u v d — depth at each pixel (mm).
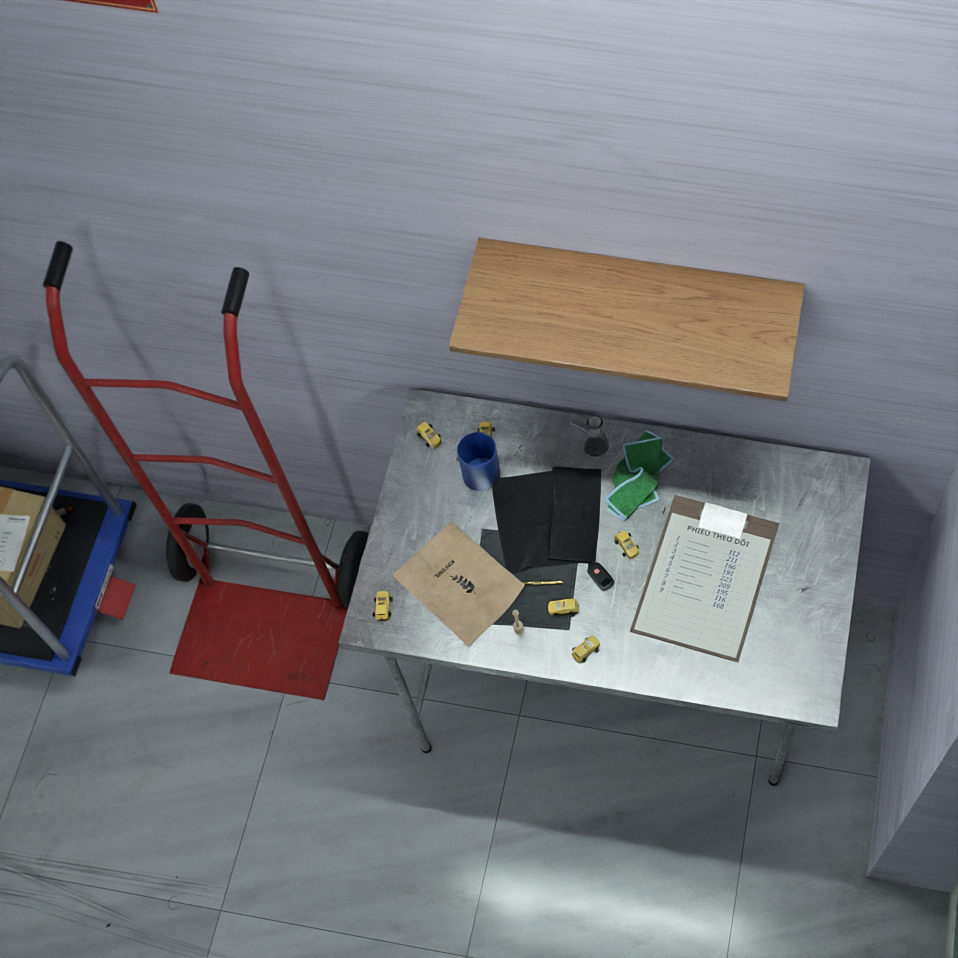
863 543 3239
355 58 2151
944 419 2730
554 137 2226
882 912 3216
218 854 3292
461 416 2922
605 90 2115
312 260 2641
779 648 2701
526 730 3406
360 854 3288
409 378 2956
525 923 3217
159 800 3347
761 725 3403
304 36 2129
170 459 2985
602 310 2417
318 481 3466
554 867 3269
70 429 3460
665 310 2415
